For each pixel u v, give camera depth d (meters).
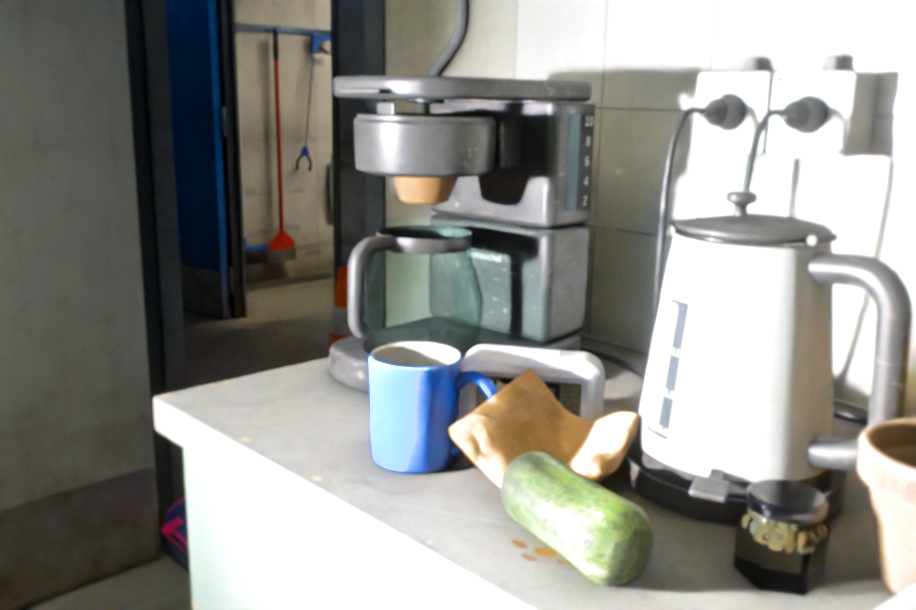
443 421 0.742
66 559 2.163
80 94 1.989
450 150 0.868
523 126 0.967
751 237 0.645
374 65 1.435
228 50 4.531
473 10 1.263
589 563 0.564
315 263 5.860
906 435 0.610
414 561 0.636
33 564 2.106
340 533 0.702
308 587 0.811
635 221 1.103
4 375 1.981
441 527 0.658
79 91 1.987
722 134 0.940
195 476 0.951
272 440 0.817
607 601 0.565
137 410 2.228
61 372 2.072
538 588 0.579
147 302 2.256
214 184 4.634
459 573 0.601
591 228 1.155
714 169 1.013
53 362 2.055
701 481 0.648
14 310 1.971
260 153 5.427
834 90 0.848
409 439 0.736
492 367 0.804
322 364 1.048
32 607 2.126
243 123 5.310
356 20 3.710
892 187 0.875
